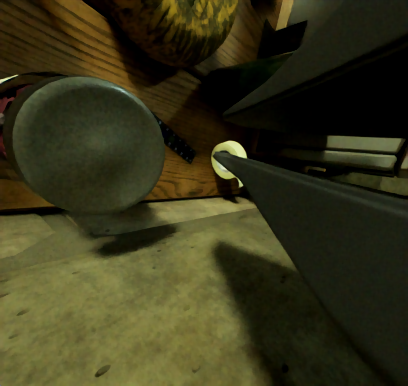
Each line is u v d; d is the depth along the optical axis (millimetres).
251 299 116
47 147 81
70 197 90
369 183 1596
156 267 128
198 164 297
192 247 161
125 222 185
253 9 300
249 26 303
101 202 100
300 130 73
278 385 78
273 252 181
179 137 258
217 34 185
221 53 276
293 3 333
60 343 79
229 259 153
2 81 101
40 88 76
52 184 84
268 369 82
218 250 164
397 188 1509
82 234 161
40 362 74
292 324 106
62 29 160
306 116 58
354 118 54
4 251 127
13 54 147
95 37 174
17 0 145
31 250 134
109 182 100
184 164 276
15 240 136
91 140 90
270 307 113
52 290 100
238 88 238
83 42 169
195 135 278
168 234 180
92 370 72
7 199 161
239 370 79
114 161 98
